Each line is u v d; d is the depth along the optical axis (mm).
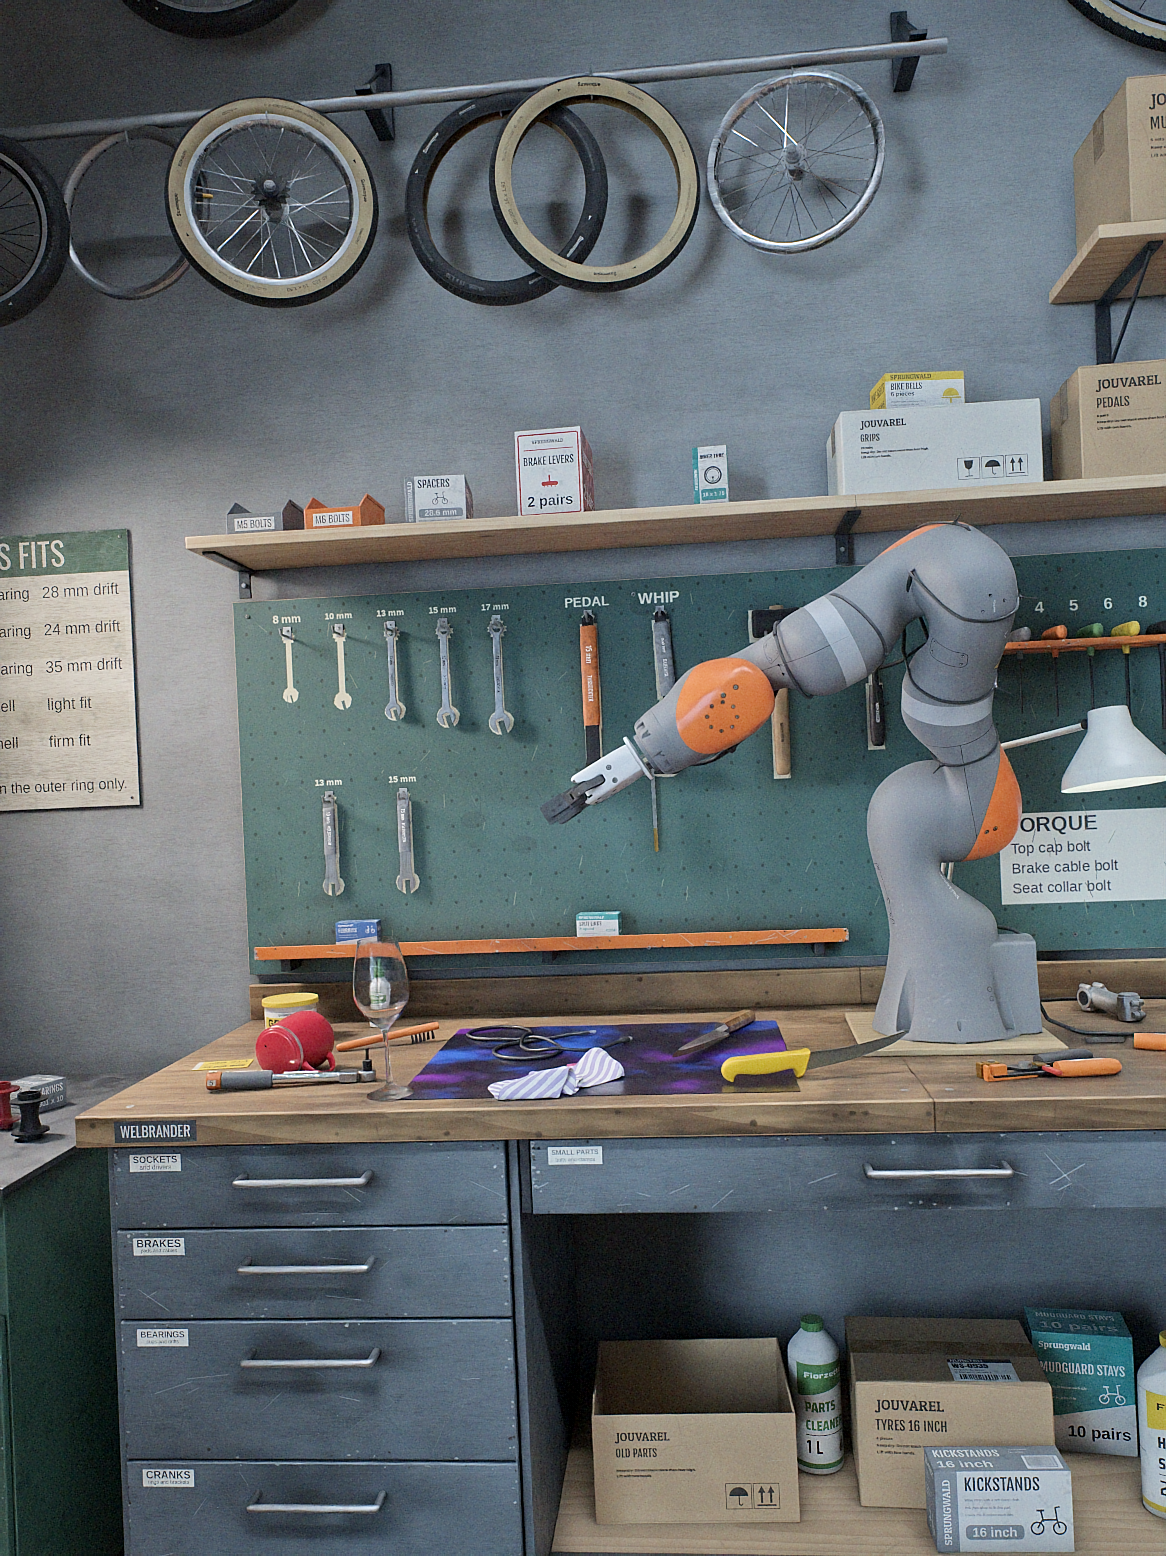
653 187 2354
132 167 2449
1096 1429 2052
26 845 2480
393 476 2405
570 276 2169
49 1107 2172
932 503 2091
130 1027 2463
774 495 2338
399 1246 1700
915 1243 2325
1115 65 2275
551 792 2357
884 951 2302
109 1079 2391
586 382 2369
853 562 2325
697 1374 2161
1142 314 2274
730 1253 2357
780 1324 2349
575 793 1759
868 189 2135
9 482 2477
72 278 2462
